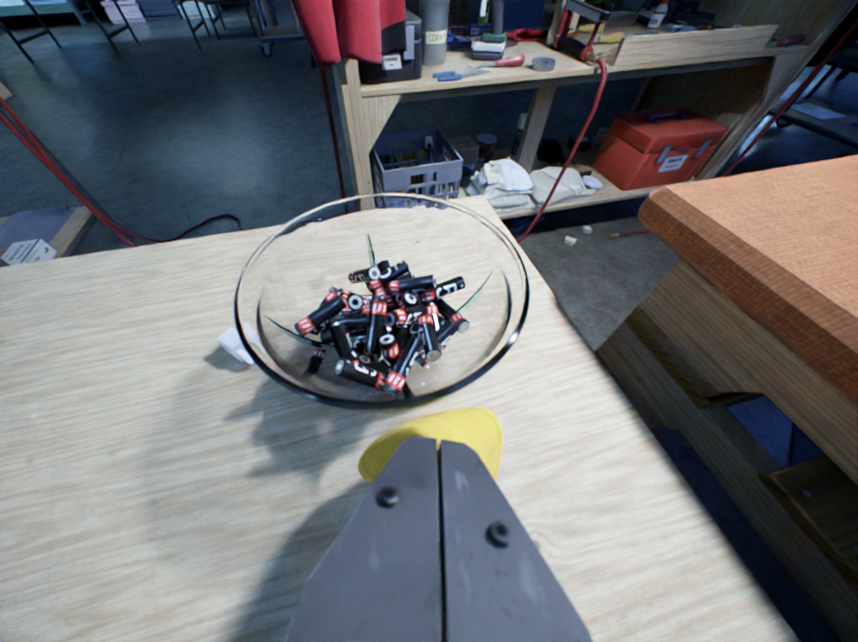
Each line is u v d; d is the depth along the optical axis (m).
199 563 0.253
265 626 0.230
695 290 0.340
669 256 1.539
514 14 4.080
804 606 0.750
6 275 0.475
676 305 0.365
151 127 2.697
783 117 2.144
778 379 0.284
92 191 2.038
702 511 0.269
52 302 0.438
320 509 0.275
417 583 0.076
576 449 0.303
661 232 0.328
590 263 1.518
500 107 2.835
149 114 2.893
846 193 0.312
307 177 2.099
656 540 0.257
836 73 3.259
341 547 0.082
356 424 0.322
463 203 0.575
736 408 1.056
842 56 1.854
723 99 1.417
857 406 0.240
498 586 0.077
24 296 0.446
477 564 0.081
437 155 1.584
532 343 0.380
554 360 0.365
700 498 0.894
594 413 0.325
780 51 1.101
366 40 0.679
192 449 0.310
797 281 0.240
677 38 0.992
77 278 0.468
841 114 2.094
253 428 0.321
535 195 1.460
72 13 6.506
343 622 0.067
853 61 1.819
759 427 1.015
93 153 2.395
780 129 2.430
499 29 1.016
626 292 1.395
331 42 0.674
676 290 0.361
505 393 0.340
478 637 0.067
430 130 1.366
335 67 1.029
